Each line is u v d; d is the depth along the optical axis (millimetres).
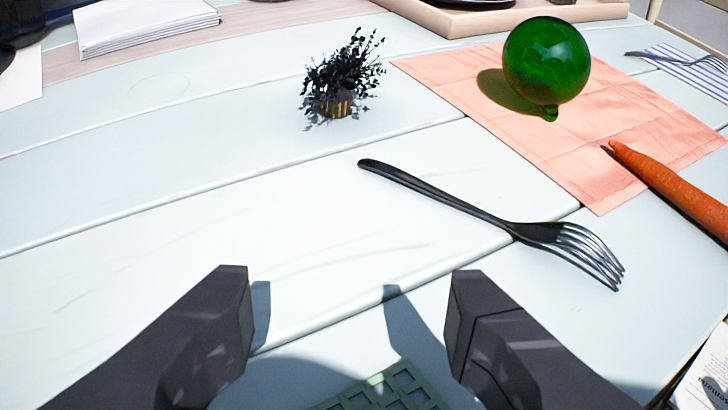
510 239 300
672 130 423
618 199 331
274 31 552
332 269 271
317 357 226
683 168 374
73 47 529
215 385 124
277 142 367
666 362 222
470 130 394
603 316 249
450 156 363
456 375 135
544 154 370
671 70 560
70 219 289
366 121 396
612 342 235
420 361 227
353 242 288
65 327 223
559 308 254
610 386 97
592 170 358
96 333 224
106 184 319
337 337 236
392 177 331
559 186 341
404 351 231
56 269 254
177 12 564
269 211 306
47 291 240
